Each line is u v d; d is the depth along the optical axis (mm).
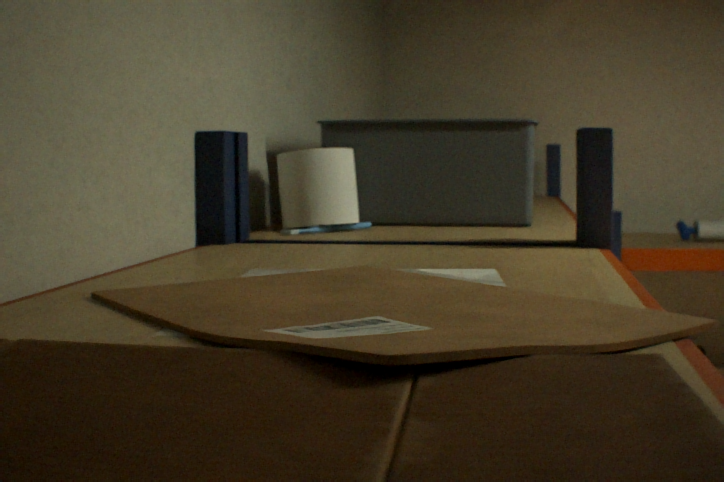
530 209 1208
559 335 446
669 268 1849
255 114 1225
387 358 340
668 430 265
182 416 295
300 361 379
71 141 710
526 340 423
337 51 1763
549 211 1552
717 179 2198
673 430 265
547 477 231
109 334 486
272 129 1311
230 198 1013
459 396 318
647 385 322
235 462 249
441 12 2299
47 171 672
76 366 365
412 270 757
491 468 241
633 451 248
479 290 611
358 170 1243
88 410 299
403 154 1228
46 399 311
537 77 2268
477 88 2302
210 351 398
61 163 694
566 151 2273
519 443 262
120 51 795
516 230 1155
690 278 2238
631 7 2198
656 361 360
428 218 1233
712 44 2163
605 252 888
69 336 479
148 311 537
